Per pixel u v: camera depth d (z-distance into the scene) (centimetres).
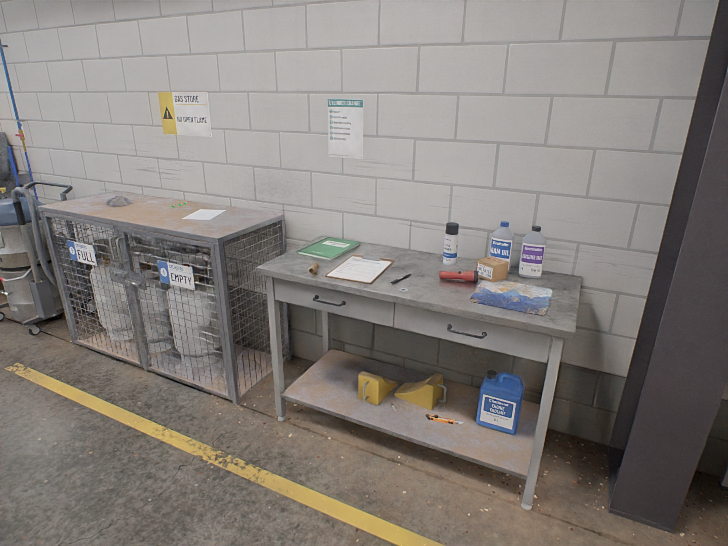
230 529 185.5
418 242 242.8
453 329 183.6
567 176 200.9
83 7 293.4
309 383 251.0
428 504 198.4
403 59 215.5
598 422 231.0
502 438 211.9
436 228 235.8
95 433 236.8
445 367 260.6
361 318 202.0
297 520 190.1
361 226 255.0
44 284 321.7
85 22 296.9
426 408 231.4
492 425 216.2
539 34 188.0
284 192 270.5
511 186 212.8
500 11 191.6
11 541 177.9
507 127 205.3
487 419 216.3
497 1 190.8
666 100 176.5
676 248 189.1
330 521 189.8
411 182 233.8
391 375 259.2
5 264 320.7
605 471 216.7
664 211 188.8
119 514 191.1
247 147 271.9
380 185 241.9
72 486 204.2
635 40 174.8
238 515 191.9
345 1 218.8
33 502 195.6
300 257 229.4
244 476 211.7
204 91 272.7
